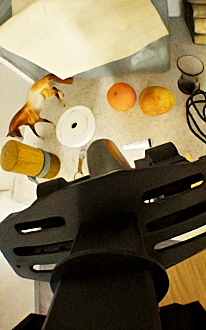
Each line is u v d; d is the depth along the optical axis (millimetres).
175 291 364
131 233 58
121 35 238
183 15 381
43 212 78
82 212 76
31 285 1170
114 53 284
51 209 77
